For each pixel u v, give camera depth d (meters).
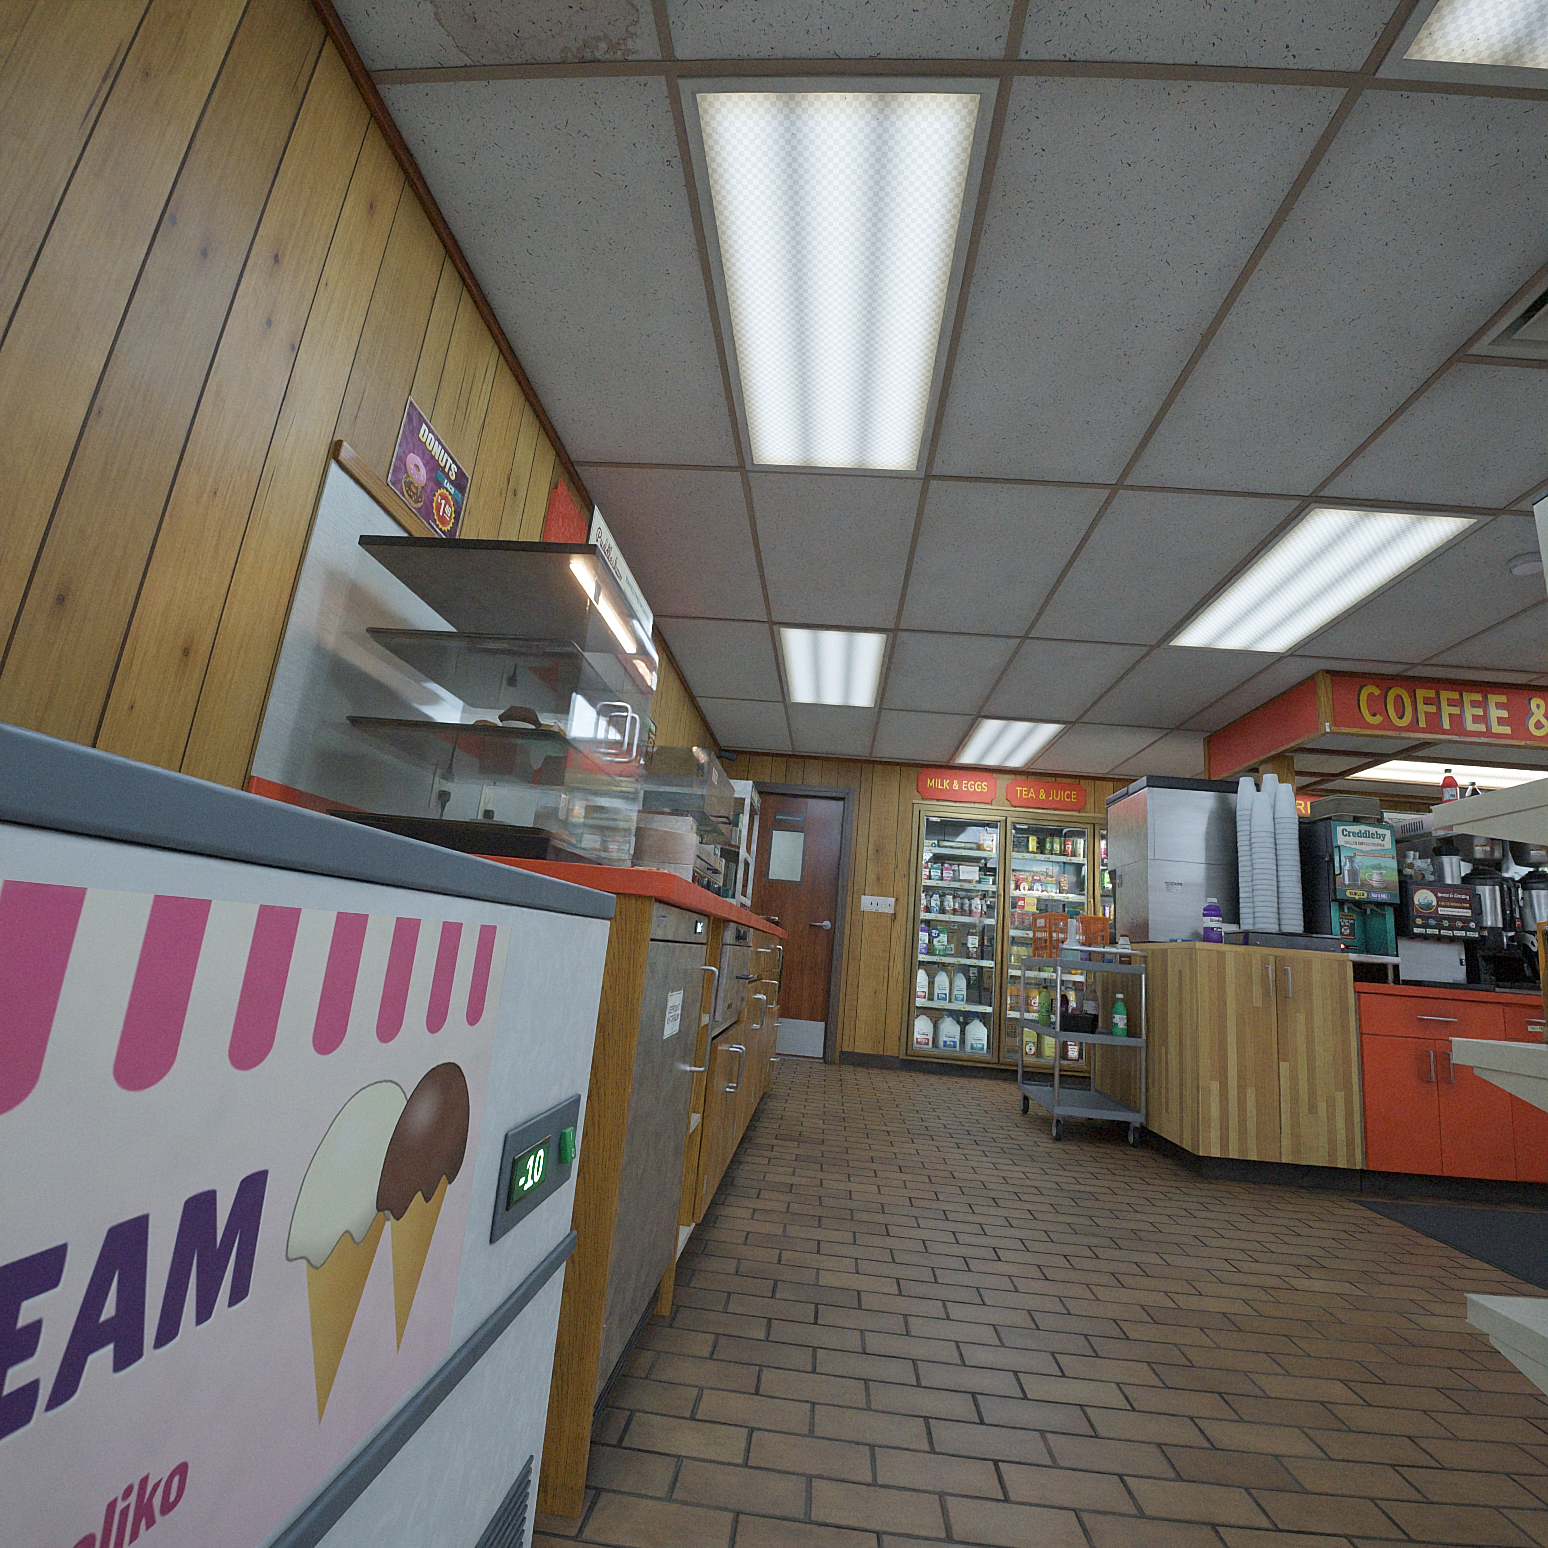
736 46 1.309
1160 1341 1.676
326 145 1.327
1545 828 0.828
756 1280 1.832
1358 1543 1.060
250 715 1.281
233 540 1.214
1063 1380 1.482
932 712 4.822
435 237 1.695
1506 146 1.314
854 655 4.017
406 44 1.341
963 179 1.501
